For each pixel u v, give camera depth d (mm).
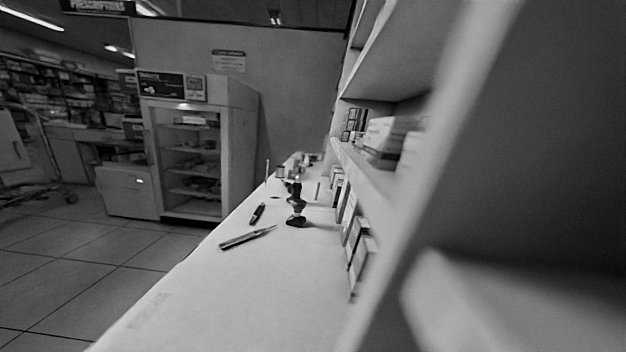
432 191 60
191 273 284
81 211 1788
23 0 2647
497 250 66
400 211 73
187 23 1624
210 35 1644
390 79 441
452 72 57
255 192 624
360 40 645
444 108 58
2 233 1404
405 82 454
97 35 3712
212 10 2448
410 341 89
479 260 67
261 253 341
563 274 63
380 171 200
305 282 287
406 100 675
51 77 4285
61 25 3365
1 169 2527
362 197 158
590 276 64
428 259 64
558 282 59
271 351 197
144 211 1678
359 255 252
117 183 1590
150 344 193
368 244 240
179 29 1645
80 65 4658
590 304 52
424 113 535
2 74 3545
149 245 1424
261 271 300
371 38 262
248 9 2350
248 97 1537
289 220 439
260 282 279
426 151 63
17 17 3228
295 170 789
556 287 57
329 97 1752
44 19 3166
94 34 3674
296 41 1609
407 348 91
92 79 5216
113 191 1624
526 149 53
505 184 57
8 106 3943
